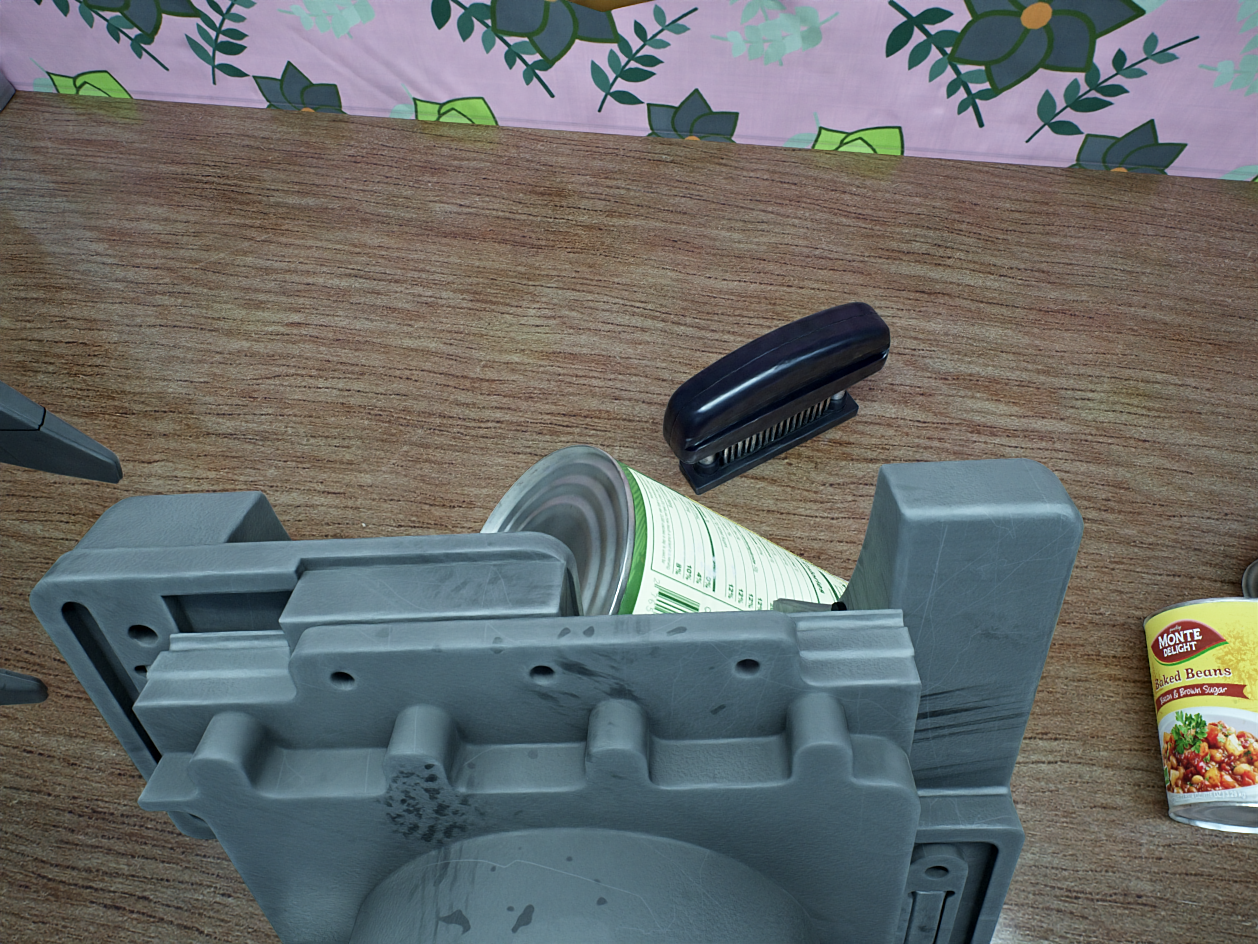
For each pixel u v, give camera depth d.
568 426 0.597
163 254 0.689
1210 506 0.548
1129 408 0.584
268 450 0.598
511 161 0.722
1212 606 0.447
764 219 0.680
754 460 0.567
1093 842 0.460
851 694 0.086
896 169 0.699
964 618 0.105
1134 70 0.613
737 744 0.090
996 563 0.099
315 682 0.086
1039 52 0.612
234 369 0.632
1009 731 0.117
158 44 0.725
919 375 0.604
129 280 0.678
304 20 0.683
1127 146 0.667
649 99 0.697
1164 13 0.575
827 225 0.674
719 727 0.089
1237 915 0.441
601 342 0.630
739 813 0.089
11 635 0.542
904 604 0.103
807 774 0.085
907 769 0.089
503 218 0.692
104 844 0.481
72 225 0.709
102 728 0.511
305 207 0.707
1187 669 0.444
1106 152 0.674
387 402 0.613
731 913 0.089
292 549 0.096
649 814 0.089
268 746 0.091
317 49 0.705
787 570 0.234
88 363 0.641
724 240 0.671
